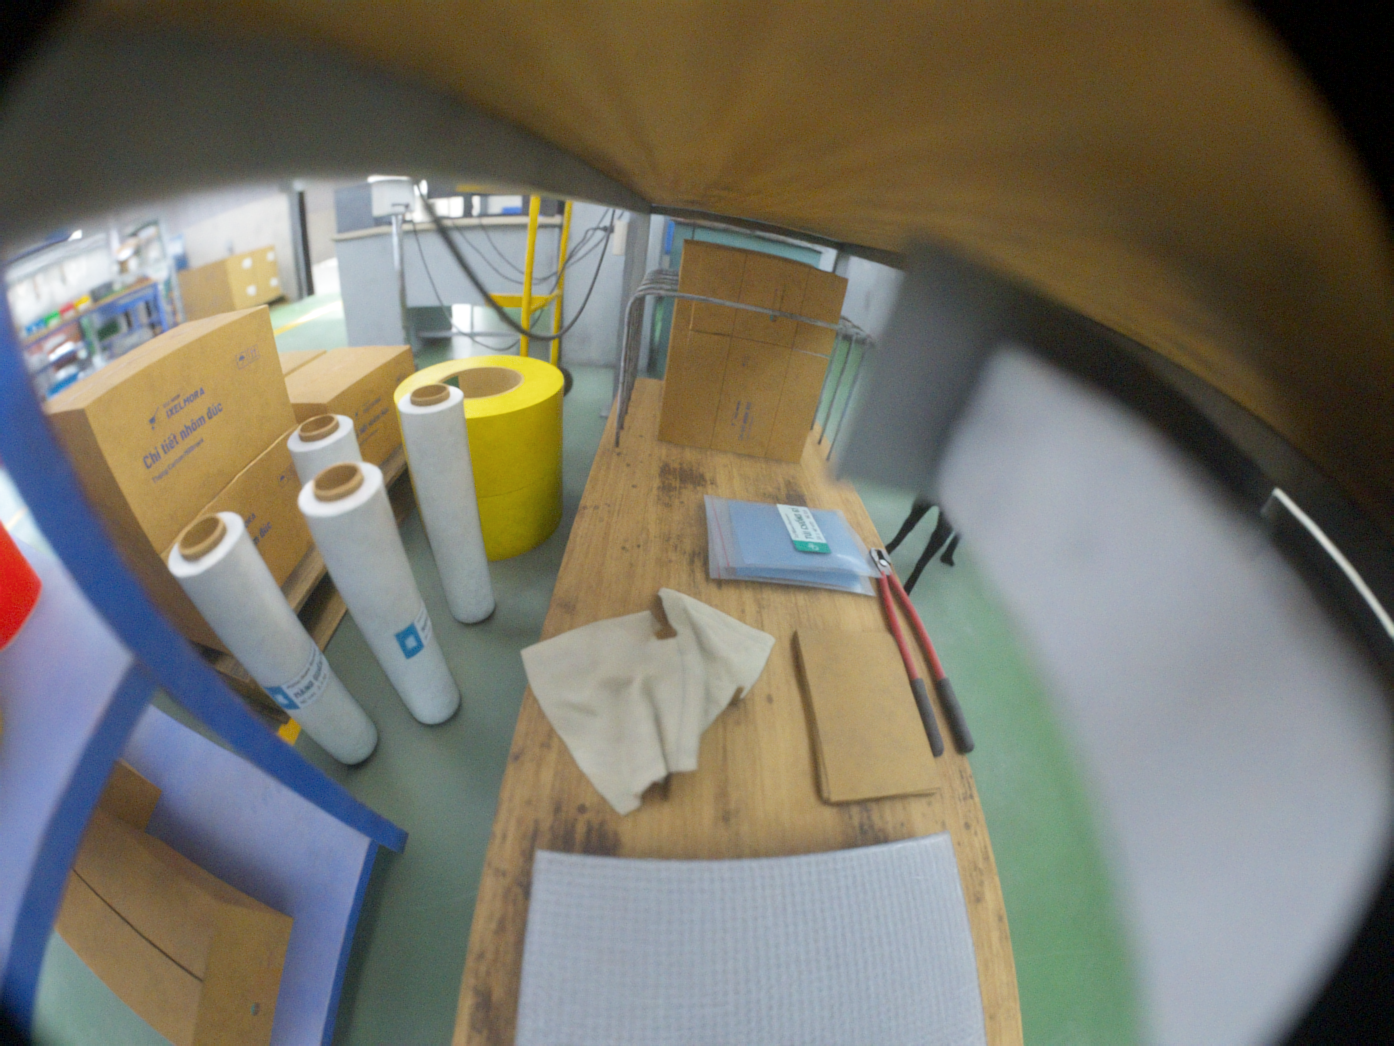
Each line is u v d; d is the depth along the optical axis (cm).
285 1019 20.2
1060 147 5.5
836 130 12.3
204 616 32.1
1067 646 8.2
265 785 43.4
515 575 100.2
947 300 11.9
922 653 68.5
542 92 11.9
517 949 31.6
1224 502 12.9
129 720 13.5
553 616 66.6
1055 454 9.2
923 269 11.4
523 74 9.7
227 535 32.9
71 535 10.0
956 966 28.0
